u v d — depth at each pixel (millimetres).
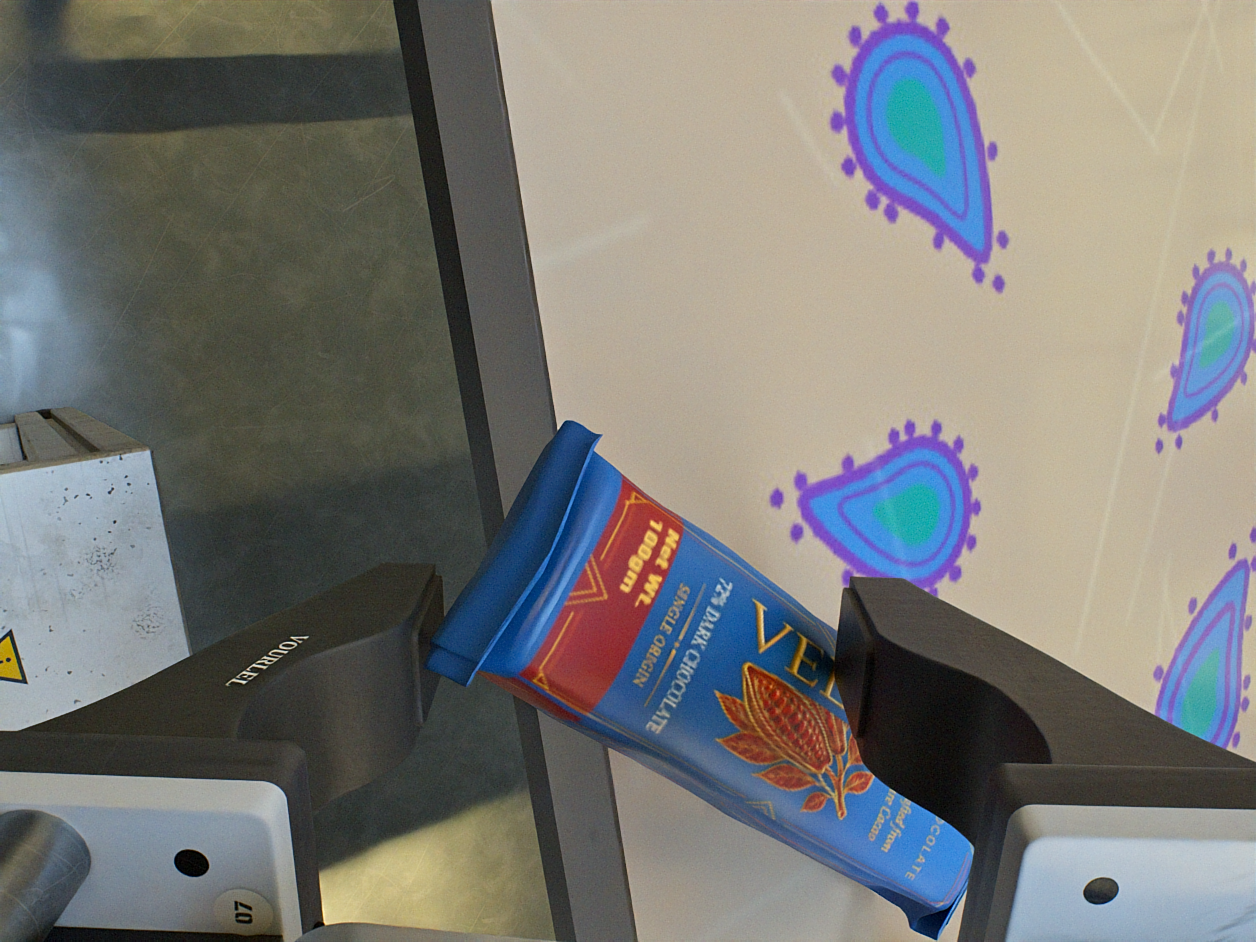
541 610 135
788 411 182
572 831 189
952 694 132
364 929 71
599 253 160
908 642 137
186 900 88
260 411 878
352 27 890
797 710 159
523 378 165
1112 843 84
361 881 963
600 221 159
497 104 152
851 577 159
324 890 945
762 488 181
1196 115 239
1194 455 251
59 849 83
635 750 151
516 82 150
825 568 190
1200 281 246
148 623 408
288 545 901
